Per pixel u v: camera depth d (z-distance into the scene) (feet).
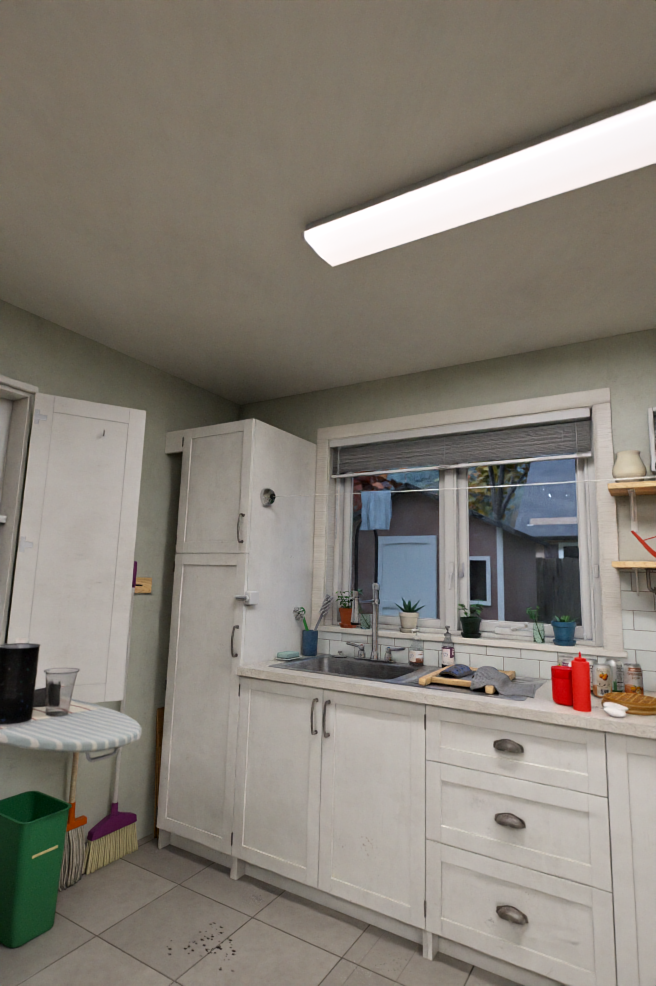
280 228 5.705
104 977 5.802
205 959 6.117
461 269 6.359
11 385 6.950
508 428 8.659
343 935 6.599
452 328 7.846
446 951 6.315
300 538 9.717
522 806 5.904
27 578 6.867
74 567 7.152
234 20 3.581
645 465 7.480
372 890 6.633
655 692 7.004
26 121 4.436
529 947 5.677
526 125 4.336
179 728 8.634
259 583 8.640
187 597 8.956
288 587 9.317
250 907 7.100
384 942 6.491
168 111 4.301
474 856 6.061
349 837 6.886
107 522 7.416
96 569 7.278
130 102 4.229
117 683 7.226
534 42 3.670
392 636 8.986
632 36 3.611
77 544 7.202
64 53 3.844
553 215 5.384
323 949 6.344
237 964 6.054
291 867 7.222
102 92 4.148
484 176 4.609
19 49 3.824
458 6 3.454
